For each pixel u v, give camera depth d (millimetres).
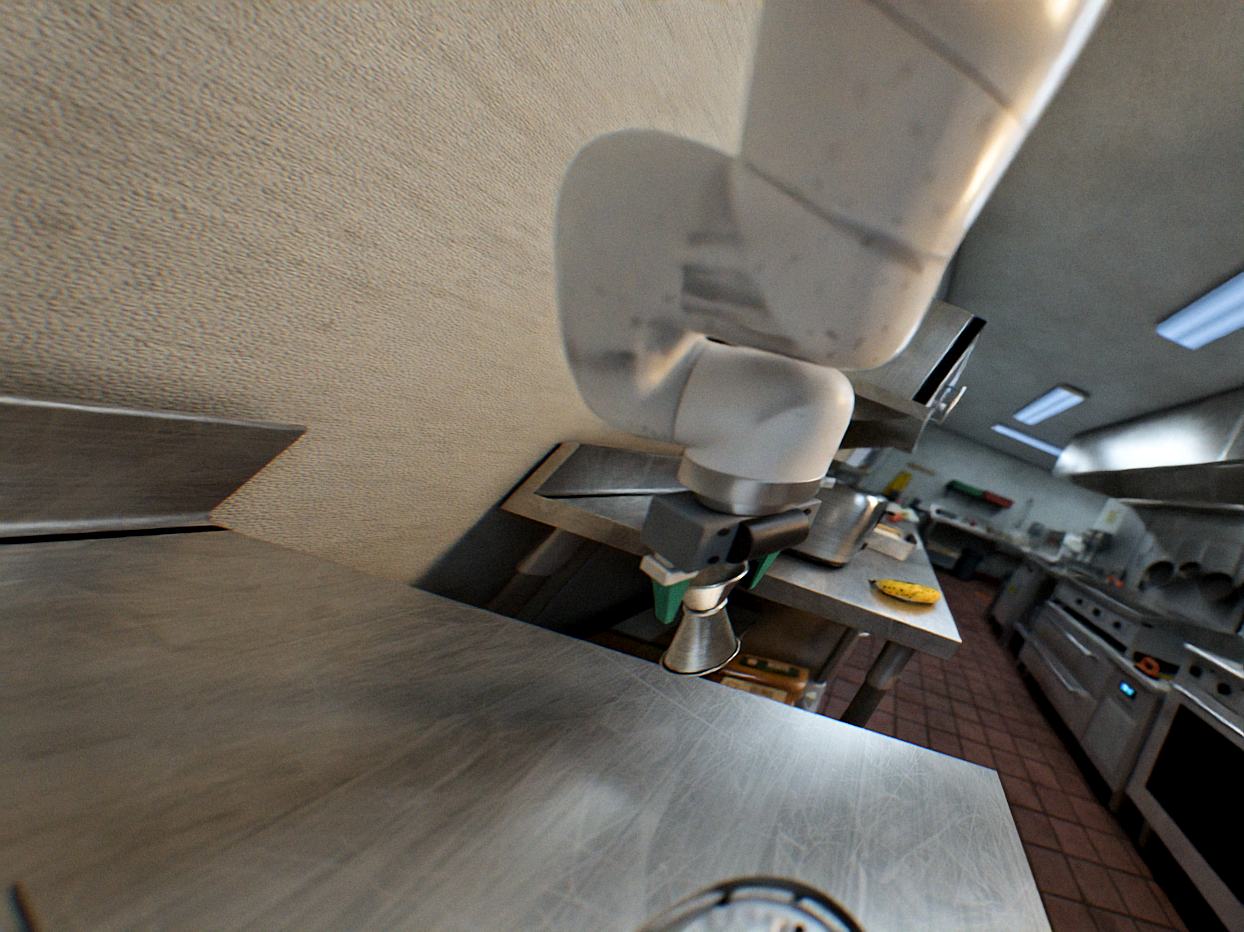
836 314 141
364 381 339
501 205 346
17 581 198
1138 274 1587
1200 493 2990
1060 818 1389
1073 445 3923
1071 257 1633
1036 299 2012
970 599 4357
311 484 350
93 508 243
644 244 114
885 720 1567
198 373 264
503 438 480
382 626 253
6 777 135
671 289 124
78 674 170
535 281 406
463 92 289
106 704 164
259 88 224
